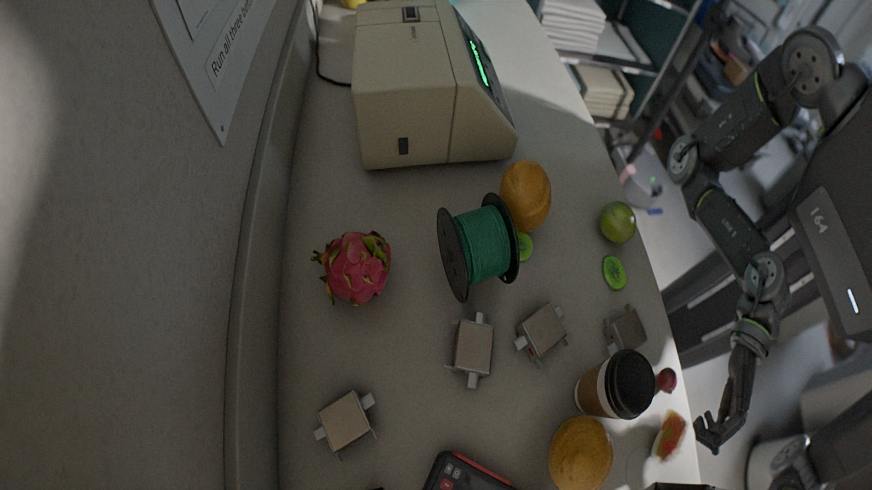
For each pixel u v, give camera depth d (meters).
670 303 0.701
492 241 0.345
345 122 0.528
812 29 0.153
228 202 0.297
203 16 0.219
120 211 0.140
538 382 0.364
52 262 0.082
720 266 0.526
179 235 0.208
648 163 1.563
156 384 0.158
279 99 0.421
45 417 0.062
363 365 0.364
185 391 0.190
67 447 0.071
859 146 0.126
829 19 1.075
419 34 0.406
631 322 0.369
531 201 0.367
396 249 0.431
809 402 0.742
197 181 0.237
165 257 0.187
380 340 0.379
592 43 1.231
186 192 0.220
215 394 0.233
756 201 1.780
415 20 0.423
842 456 0.137
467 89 0.371
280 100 0.425
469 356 0.347
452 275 0.386
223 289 0.274
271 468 0.285
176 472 0.156
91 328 0.107
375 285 0.334
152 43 0.159
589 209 0.478
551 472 0.264
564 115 0.570
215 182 0.270
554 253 0.441
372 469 0.314
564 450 0.255
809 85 0.180
